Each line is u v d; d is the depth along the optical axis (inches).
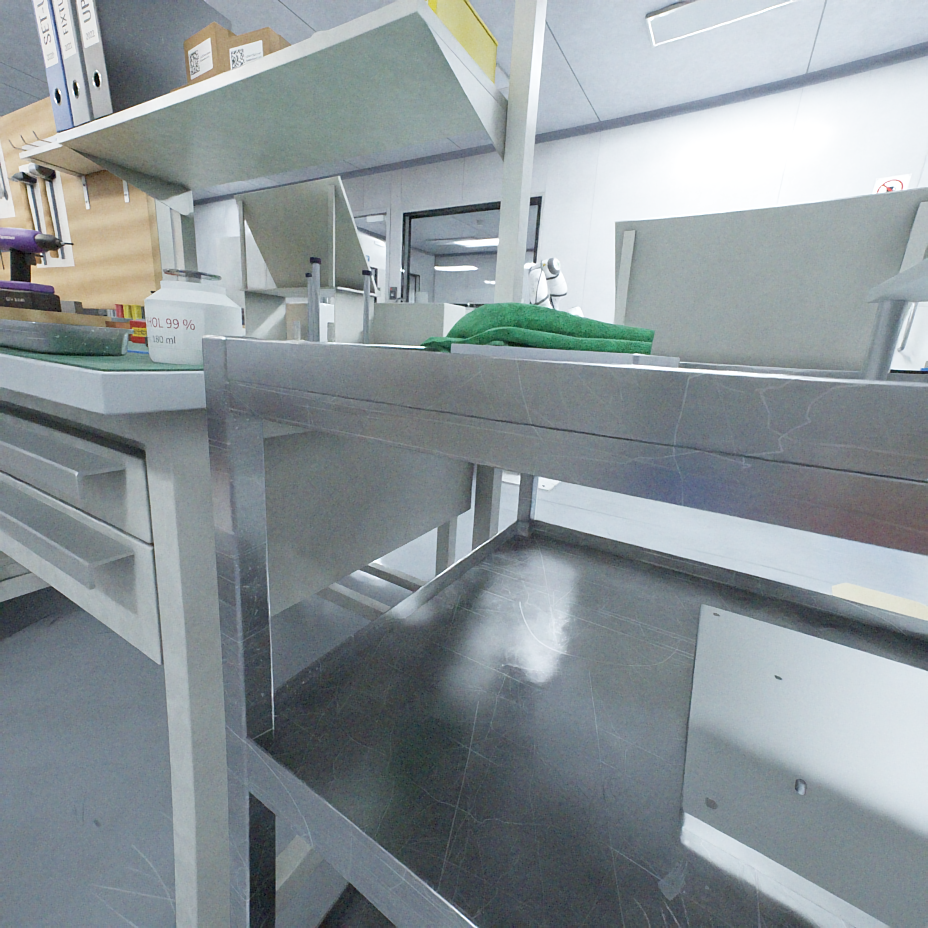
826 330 31.74
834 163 105.28
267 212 54.54
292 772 11.73
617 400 6.06
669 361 18.03
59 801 32.01
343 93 29.89
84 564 15.27
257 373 9.93
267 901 14.41
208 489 15.21
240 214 55.52
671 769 13.62
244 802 13.05
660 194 123.39
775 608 22.95
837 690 16.83
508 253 32.30
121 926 25.87
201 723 16.37
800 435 5.09
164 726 37.76
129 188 54.83
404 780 12.71
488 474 34.70
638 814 12.24
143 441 15.11
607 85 110.40
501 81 109.80
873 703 16.36
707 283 33.38
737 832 11.58
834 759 13.93
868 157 102.53
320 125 34.47
